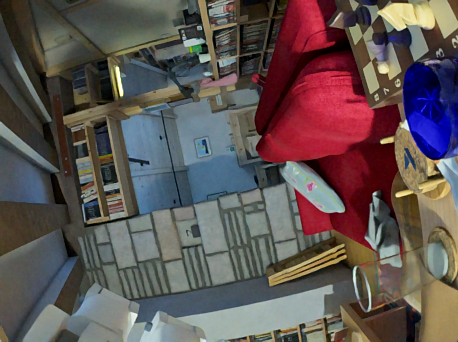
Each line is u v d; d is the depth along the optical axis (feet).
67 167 14.182
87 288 14.033
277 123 3.839
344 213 6.446
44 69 13.785
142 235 13.927
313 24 2.188
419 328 5.926
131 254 13.935
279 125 3.748
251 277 13.799
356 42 1.594
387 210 4.263
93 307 0.242
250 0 7.642
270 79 4.203
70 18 10.185
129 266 13.953
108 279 13.933
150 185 21.600
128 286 13.948
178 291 13.814
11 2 7.902
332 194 6.332
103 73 14.209
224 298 12.075
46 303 6.684
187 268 13.843
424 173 1.331
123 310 0.274
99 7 10.126
